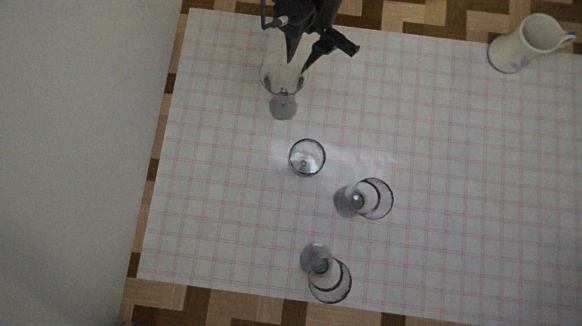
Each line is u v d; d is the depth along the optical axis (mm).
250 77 649
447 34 668
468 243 596
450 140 629
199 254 590
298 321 573
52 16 336
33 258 353
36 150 338
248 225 600
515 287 583
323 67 653
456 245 595
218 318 573
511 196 611
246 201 607
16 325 341
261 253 591
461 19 674
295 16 351
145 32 537
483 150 626
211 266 587
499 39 635
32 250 350
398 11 677
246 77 649
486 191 612
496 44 635
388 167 619
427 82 649
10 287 327
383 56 658
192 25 668
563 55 660
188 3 678
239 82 647
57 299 402
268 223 600
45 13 326
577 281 585
